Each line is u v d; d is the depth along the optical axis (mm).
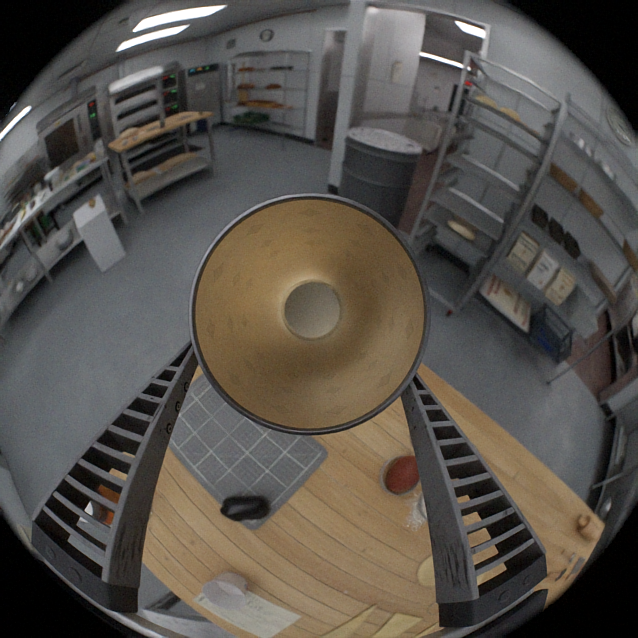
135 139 1667
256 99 3252
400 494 390
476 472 64
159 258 1934
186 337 1545
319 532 351
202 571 268
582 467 991
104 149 2641
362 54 1268
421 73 5312
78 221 1366
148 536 287
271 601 246
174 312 1643
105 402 1213
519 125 641
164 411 69
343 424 91
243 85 3033
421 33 1293
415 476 367
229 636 198
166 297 1709
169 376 86
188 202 2447
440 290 1940
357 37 1127
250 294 156
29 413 951
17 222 1019
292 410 108
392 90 1906
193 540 309
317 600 255
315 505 383
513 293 1659
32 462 726
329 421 98
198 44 2646
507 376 1531
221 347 111
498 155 1220
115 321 1553
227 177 2796
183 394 86
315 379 152
